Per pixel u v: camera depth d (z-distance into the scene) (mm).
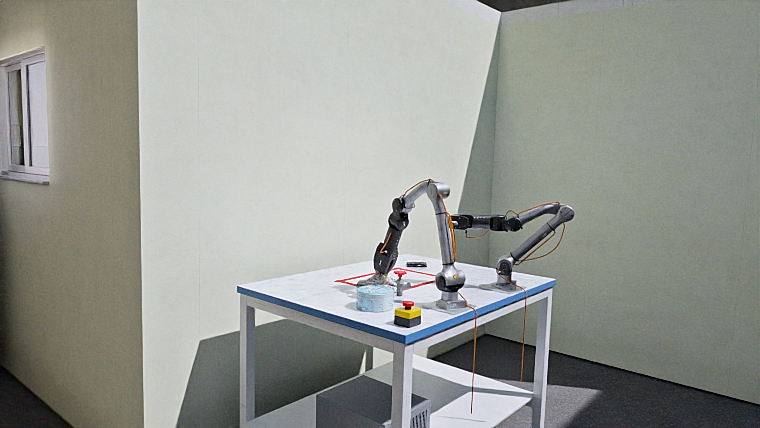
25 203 3051
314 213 2884
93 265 2489
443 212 2092
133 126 2155
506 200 4282
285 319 2793
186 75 2256
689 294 3480
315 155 2853
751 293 3263
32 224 2996
